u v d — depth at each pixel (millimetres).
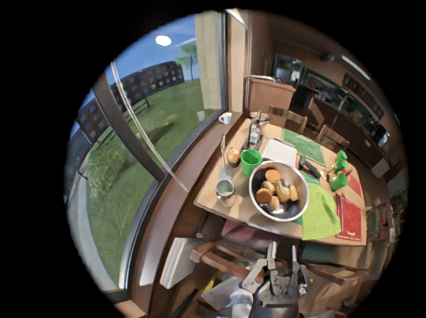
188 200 640
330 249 484
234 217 383
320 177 478
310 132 2039
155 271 323
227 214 388
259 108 1041
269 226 365
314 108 1586
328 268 677
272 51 1314
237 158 430
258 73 1081
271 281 102
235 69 617
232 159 429
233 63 556
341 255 720
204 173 765
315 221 358
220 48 382
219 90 880
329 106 1284
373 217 508
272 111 724
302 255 502
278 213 383
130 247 317
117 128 174
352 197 408
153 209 506
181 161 679
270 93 825
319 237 322
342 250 756
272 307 58
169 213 511
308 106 1705
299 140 622
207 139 811
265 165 398
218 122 953
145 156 375
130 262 271
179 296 566
